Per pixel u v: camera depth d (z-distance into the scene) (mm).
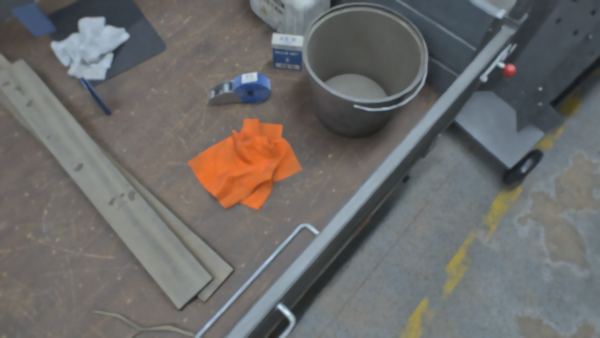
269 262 659
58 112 1042
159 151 1050
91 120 1084
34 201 983
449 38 989
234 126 1087
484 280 1467
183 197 997
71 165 979
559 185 1637
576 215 1583
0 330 857
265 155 1024
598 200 1613
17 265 916
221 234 960
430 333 1385
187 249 901
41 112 1040
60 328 862
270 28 1238
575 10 1209
